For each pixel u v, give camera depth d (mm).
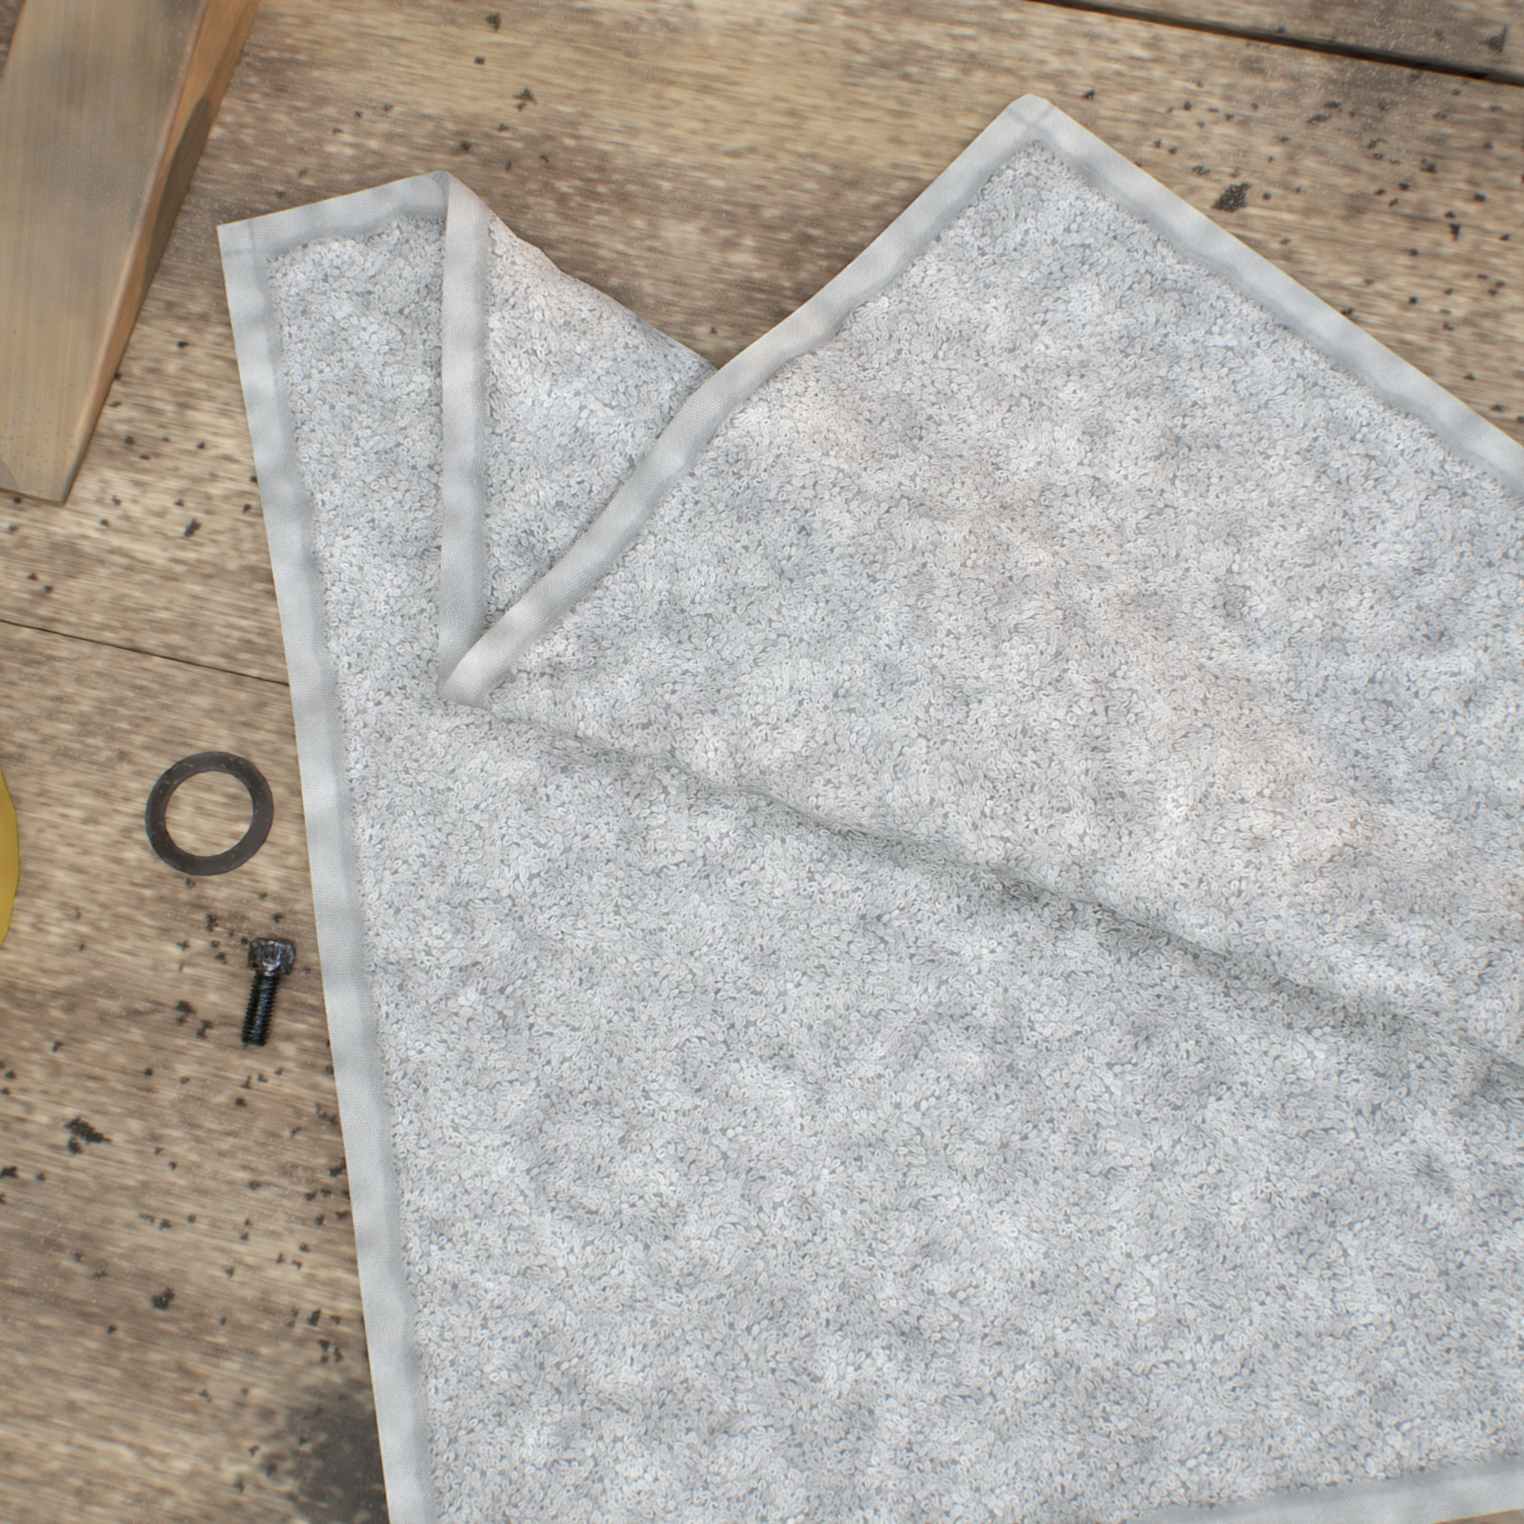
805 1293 739
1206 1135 739
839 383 794
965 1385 729
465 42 844
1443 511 774
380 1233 754
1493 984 717
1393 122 807
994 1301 734
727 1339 738
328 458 811
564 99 836
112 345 820
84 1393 756
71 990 784
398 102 841
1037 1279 734
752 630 771
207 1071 774
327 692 793
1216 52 818
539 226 826
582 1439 735
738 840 771
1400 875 737
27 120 827
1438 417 780
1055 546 776
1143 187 806
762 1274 742
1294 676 763
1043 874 747
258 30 852
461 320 802
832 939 761
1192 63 818
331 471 810
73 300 820
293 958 774
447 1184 756
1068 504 783
